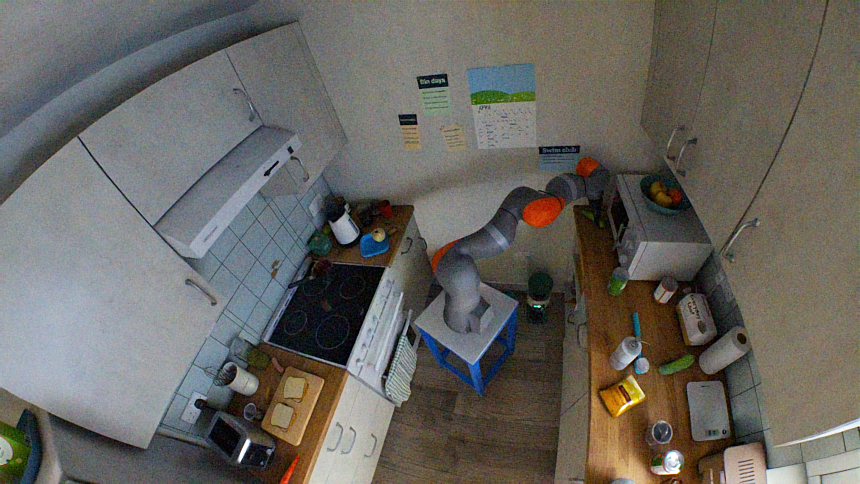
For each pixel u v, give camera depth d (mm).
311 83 1239
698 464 537
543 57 989
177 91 647
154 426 567
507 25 935
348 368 1173
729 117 451
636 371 834
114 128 487
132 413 512
